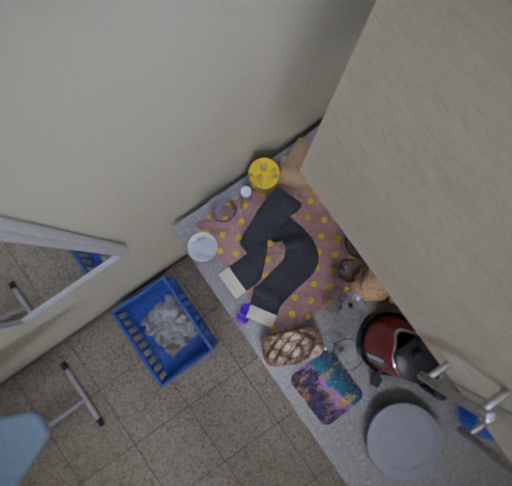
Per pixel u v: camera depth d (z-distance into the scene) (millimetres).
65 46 359
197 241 1105
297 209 1162
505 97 192
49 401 1991
